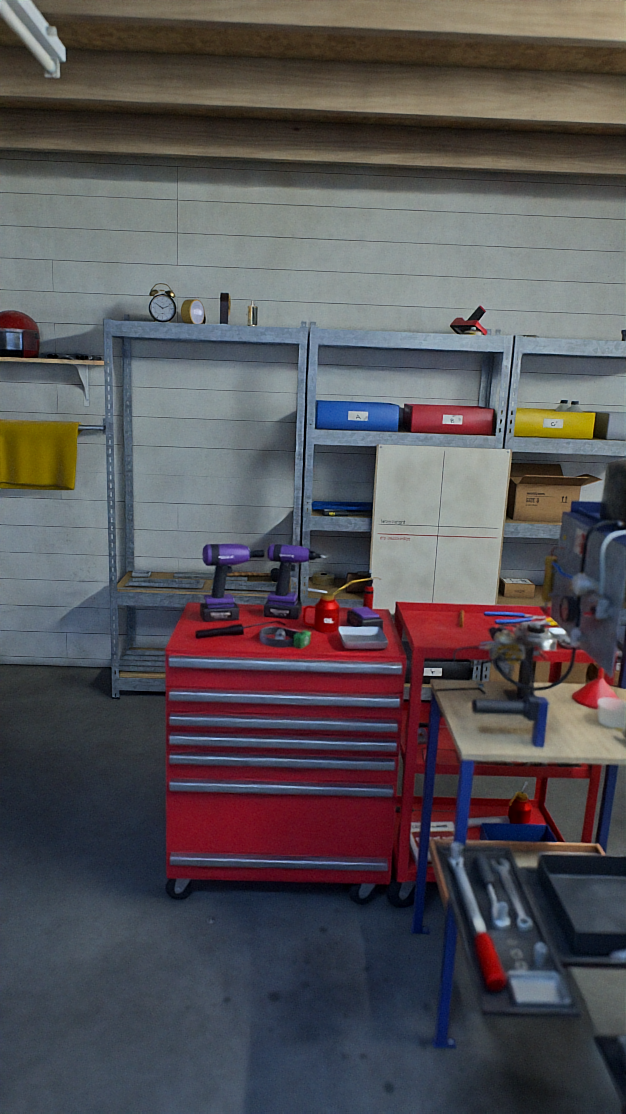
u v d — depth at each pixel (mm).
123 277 3692
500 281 3713
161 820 2791
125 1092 1744
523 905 1542
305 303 3728
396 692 2168
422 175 3598
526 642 2157
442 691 2031
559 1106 1751
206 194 3608
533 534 3608
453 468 3501
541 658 2141
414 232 3657
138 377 3803
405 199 3622
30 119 2983
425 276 3704
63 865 2520
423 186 3609
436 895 2446
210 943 2205
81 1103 1714
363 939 2244
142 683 3766
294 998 2023
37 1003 1976
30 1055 1827
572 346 3407
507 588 3808
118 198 3608
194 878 2324
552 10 1839
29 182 3588
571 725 1860
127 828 2734
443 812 2669
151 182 3594
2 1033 1884
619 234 3668
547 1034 1943
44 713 3599
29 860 2539
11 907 2318
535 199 3628
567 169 3044
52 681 3962
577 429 3533
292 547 2409
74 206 3615
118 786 3003
